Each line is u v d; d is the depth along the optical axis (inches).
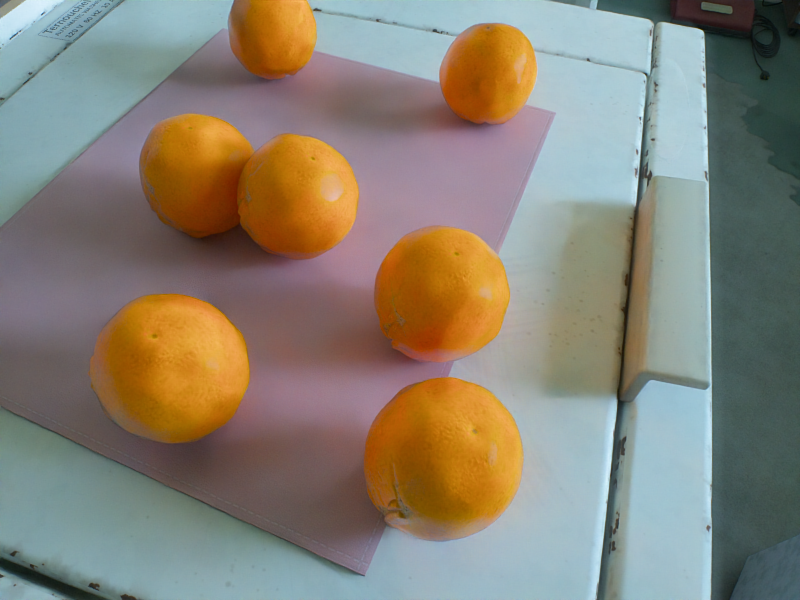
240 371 9.94
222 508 10.15
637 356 11.36
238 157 12.50
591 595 9.59
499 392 11.73
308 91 17.31
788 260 62.14
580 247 14.07
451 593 9.54
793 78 82.85
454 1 21.23
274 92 17.25
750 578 40.77
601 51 19.51
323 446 10.87
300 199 11.48
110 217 14.15
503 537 10.09
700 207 13.35
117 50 18.64
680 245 12.70
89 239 13.72
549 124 16.66
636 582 9.84
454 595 9.53
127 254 13.47
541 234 14.29
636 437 11.40
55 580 10.41
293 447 10.84
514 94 14.90
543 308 12.98
